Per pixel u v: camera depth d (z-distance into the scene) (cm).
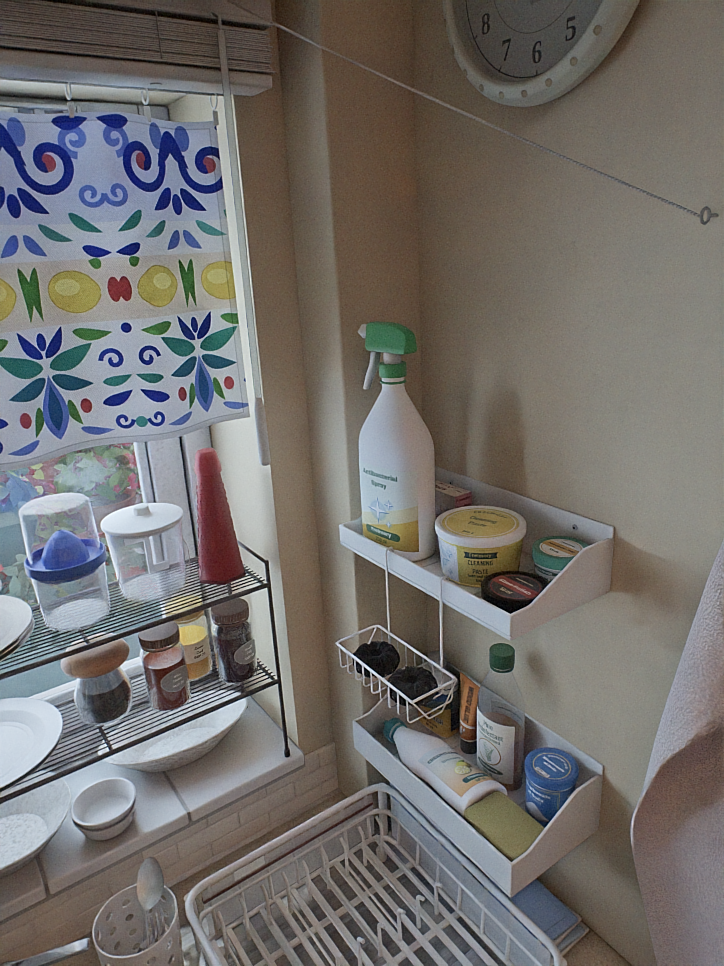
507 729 89.7
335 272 83.9
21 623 85.9
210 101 81.8
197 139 82.4
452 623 102.9
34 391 76.7
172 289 83.3
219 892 91.6
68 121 73.4
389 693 76.9
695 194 59.3
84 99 90.3
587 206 68.1
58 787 100.4
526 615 68.8
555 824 80.5
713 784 71.1
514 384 81.6
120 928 88.4
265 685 104.1
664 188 61.4
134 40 67.5
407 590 104.1
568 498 78.8
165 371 83.6
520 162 73.5
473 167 79.0
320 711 113.4
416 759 94.2
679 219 60.9
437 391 93.4
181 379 85.8
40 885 89.7
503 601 70.3
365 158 82.2
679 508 67.5
